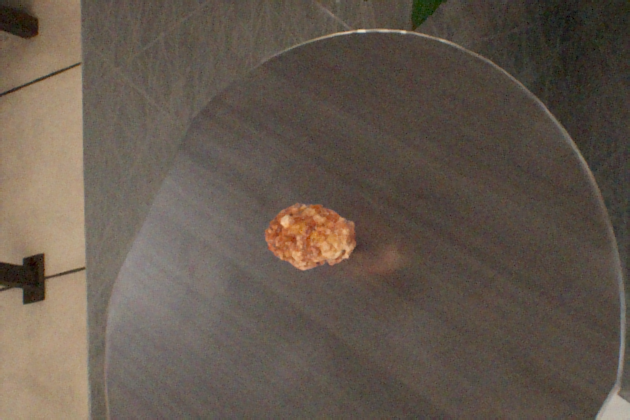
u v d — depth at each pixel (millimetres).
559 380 228
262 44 380
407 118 260
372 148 264
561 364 228
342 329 260
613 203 299
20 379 1767
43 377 1738
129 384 295
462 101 252
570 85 312
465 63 253
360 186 264
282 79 283
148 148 402
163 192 300
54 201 1793
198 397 281
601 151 304
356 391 255
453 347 243
